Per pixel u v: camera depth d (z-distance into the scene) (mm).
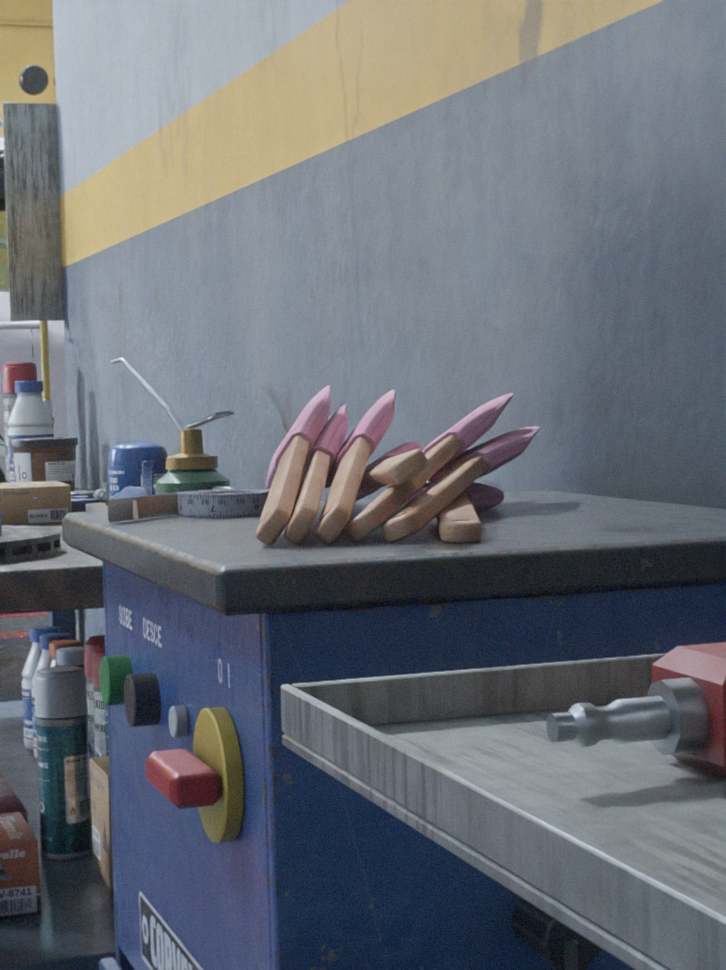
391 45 1473
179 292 2233
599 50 1118
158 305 2350
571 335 1174
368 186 1542
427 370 1426
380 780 435
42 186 3045
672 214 1039
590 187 1138
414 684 527
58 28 2990
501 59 1262
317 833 734
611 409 1123
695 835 388
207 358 2110
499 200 1276
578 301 1162
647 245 1070
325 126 1648
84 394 2900
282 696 515
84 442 2918
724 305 988
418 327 1441
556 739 433
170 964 924
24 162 3034
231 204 1977
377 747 437
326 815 735
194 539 844
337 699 520
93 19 2695
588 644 770
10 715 2875
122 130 2524
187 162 2164
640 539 780
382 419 990
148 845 967
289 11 1740
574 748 484
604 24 1110
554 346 1199
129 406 2558
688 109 1017
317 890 735
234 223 1968
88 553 993
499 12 1262
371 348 1552
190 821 868
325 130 1649
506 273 1270
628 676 550
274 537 792
